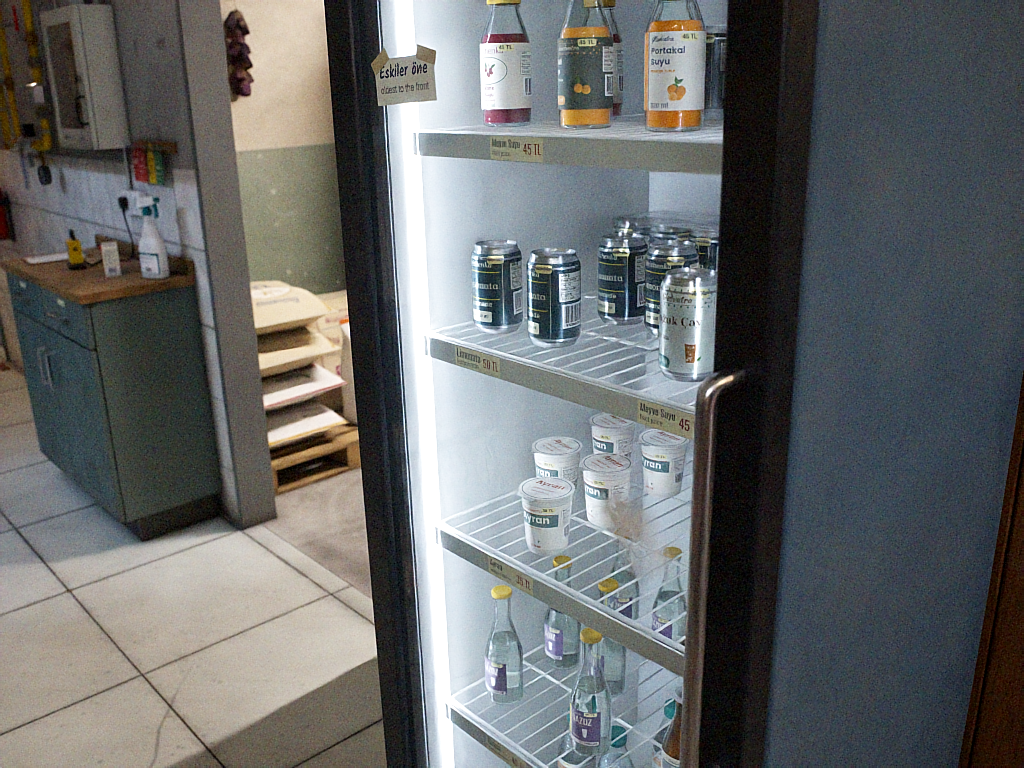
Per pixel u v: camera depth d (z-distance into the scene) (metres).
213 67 2.851
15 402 4.715
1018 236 1.048
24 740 2.232
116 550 3.162
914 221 0.859
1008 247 1.034
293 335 3.581
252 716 2.307
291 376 3.625
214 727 2.270
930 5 0.794
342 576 2.959
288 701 2.361
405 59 1.007
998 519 1.218
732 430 0.779
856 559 0.934
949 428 1.028
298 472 3.761
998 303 1.049
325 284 4.165
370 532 1.286
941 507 1.064
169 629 2.690
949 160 0.883
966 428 1.064
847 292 0.800
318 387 3.647
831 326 0.794
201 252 3.033
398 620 1.301
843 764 1.036
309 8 3.821
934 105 0.837
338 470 3.725
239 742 2.215
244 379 3.159
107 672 2.495
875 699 1.058
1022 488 1.238
